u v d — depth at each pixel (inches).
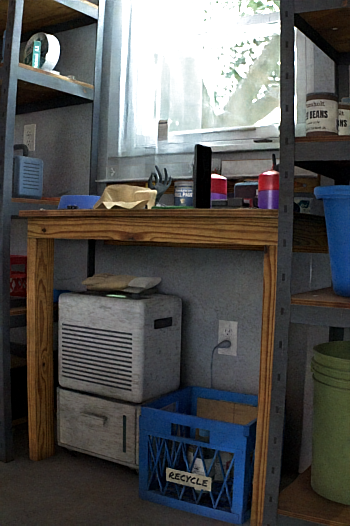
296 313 51.93
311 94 52.08
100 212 65.46
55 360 82.71
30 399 74.18
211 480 63.72
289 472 73.25
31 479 68.34
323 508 53.14
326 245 68.60
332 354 62.58
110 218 66.24
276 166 61.99
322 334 71.16
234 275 77.25
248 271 76.18
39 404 74.36
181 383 82.04
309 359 72.12
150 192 70.74
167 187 75.85
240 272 76.78
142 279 76.16
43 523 57.14
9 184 71.81
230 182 75.61
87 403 72.85
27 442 81.31
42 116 94.63
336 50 65.61
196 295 80.34
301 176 69.19
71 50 91.06
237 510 58.78
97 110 85.27
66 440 75.09
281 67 51.60
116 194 70.04
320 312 50.75
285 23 51.15
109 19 86.88
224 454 68.95
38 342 73.90
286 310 52.27
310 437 72.21
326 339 70.90
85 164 89.92
